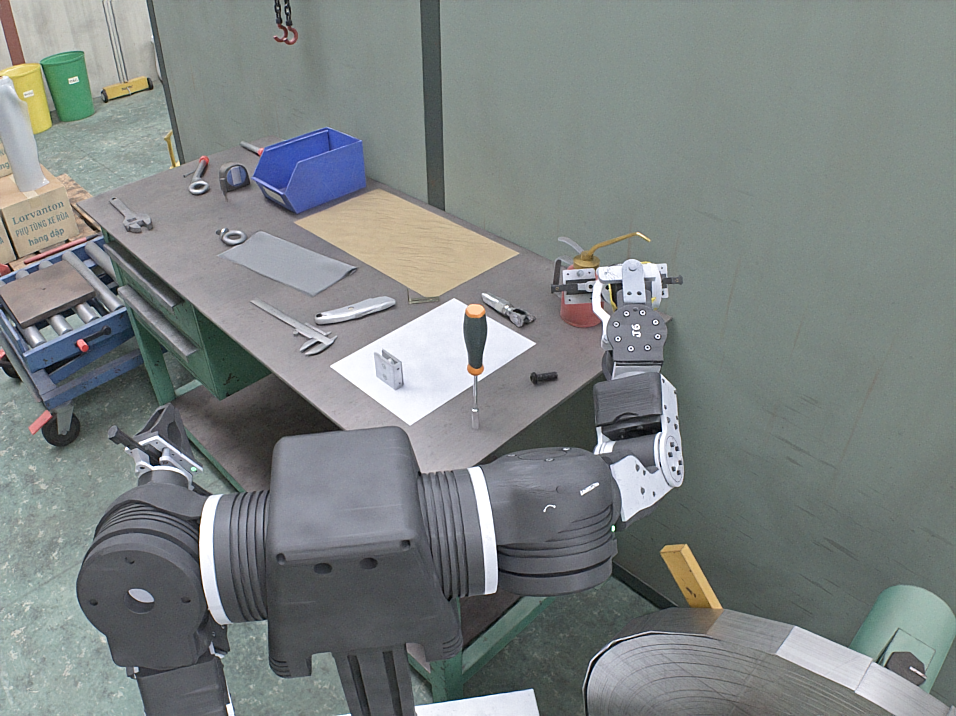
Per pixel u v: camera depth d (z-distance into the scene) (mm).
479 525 513
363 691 642
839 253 1056
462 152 1571
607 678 968
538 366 1232
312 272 1477
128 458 2215
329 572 464
